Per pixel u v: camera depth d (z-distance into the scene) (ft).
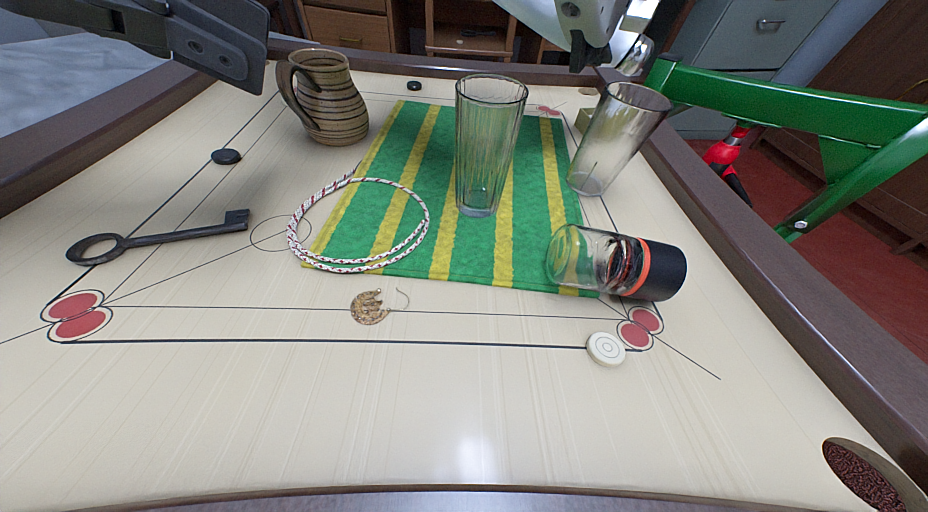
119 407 0.755
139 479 0.675
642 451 0.757
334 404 0.773
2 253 1.010
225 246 1.082
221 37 0.629
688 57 5.648
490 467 0.710
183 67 1.786
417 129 1.707
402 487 0.625
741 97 2.533
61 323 0.879
